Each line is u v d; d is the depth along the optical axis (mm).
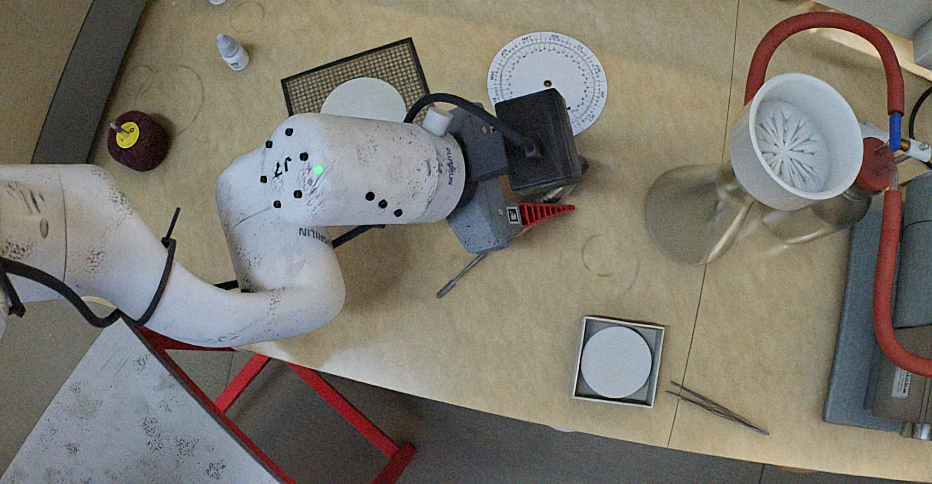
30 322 1459
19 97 519
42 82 549
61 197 325
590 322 657
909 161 685
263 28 707
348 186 409
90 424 676
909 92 699
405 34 704
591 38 704
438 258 668
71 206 328
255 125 689
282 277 435
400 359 653
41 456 668
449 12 709
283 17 709
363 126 429
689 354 653
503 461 1419
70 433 674
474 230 537
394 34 704
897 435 637
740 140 424
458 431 1429
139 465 670
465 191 513
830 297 661
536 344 655
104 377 685
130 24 678
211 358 1450
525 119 463
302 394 1440
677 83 696
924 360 470
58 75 573
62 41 562
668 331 657
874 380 612
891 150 451
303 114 412
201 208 676
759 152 399
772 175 398
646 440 640
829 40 708
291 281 434
